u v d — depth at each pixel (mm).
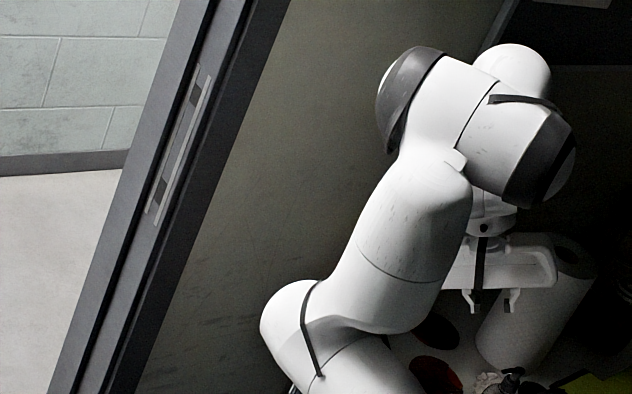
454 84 1178
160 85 1554
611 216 2387
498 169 1168
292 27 1498
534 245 1690
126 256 1680
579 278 1904
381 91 1207
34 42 2939
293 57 1536
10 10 2836
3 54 2909
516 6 1706
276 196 1711
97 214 3186
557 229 2289
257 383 2030
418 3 1607
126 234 1653
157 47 3182
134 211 1631
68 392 1825
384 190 1167
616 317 2121
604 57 1933
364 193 1834
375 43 1611
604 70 1962
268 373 2029
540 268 1708
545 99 1261
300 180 1719
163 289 1685
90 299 1747
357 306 1216
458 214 1151
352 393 1263
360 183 1810
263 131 1599
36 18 2894
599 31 1873
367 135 1739
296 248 1828
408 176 1149
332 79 1610
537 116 1172
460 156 1171
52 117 3134
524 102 1182
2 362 2616
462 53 1738
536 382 2028
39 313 2788
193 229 1633
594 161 2191
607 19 1864
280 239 1788
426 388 1895
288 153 1662
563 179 1179
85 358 1788
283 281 1868
